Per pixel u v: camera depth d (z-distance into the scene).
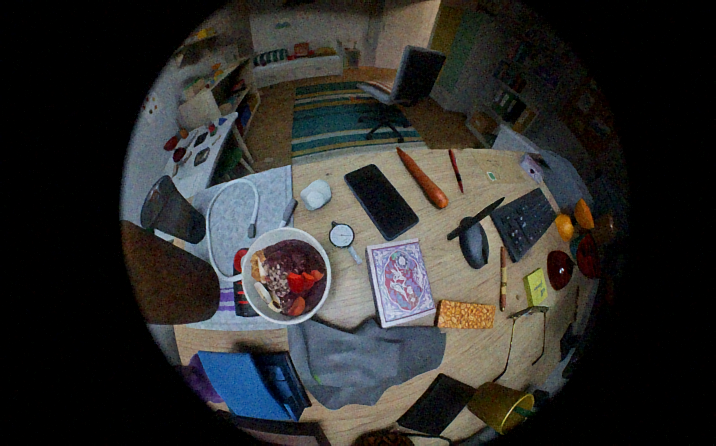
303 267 0.155
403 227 0.270
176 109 0.511
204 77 0.727
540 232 0.301
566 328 0.189
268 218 0.248
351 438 0.093
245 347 0.146
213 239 0.209
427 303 0.193
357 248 0.252
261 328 0.166
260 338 0.161
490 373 0.161
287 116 1.564
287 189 0.279
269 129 1.429
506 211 0.322
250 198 0.259
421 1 1.454
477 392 0.136
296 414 0.085
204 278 0.143
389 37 2.219
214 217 0.228
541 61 0.694
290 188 0.281
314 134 1.431
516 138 0.842
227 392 0.064
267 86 2.026
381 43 2.329
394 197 0.295
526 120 1.133
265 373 0.115
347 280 0.227
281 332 0.174
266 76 1.818
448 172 0.362
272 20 1.306
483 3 0.793
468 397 0.130
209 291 0.145
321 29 1.849
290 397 0.103
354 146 1.405
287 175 0.293
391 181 0.323
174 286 0.083
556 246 0.315
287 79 2.038
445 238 0.280
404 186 0.322
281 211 0.258
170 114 0.462
